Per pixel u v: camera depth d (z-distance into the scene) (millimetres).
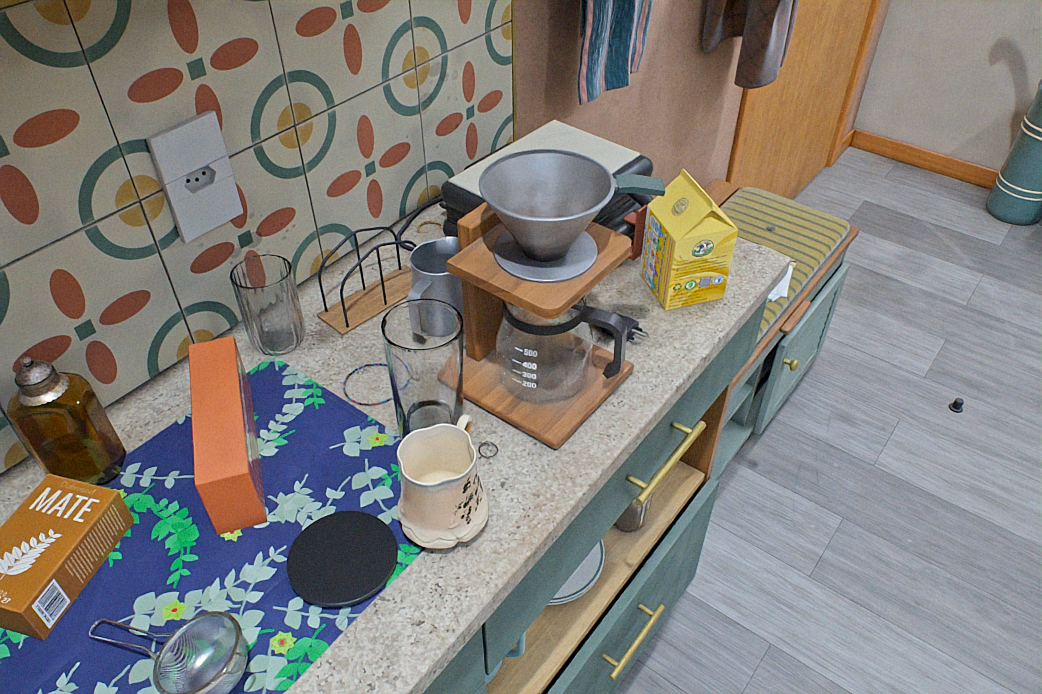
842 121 2834
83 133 723
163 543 740
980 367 2184
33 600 650
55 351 790
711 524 1811
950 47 2689
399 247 1084
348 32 915
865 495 1870
